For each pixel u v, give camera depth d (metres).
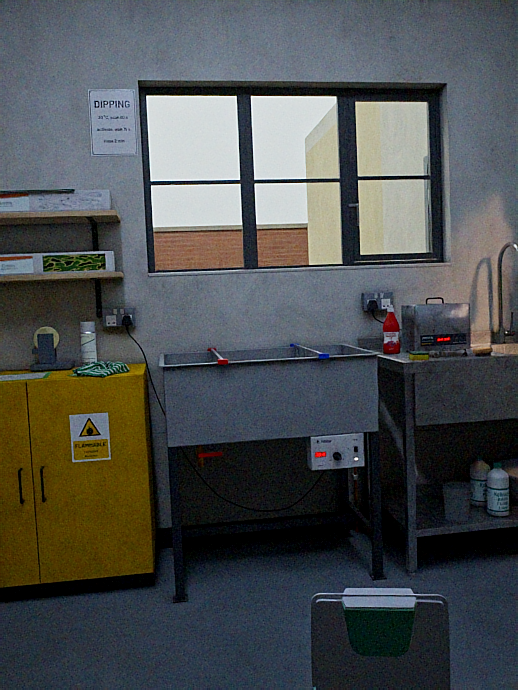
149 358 2.983
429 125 3.212
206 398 2.472
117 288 2.941
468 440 3.252
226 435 2.493
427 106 3.218
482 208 3.185
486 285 3.214
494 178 3.185
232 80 2.960
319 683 0.879
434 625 0.844
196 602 2.489
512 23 3.149
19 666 2.089
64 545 2.530
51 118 2.850
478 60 3.134
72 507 2.525
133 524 2.566
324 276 3.085
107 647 2.187
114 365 2.577
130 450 2.546
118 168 2.908
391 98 3.174
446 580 2.584
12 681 2.006
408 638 0.844
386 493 3.108
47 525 2.515
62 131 2.861
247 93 3.063
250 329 3.046
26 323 2.890
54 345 2.825
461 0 3.102
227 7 2.936
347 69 3.039
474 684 1.893
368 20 3.039
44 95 2.840
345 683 0.875
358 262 3.199
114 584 2.635
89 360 2.843
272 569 2.762
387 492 3.122
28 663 2.105
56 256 2.680
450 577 2.609
